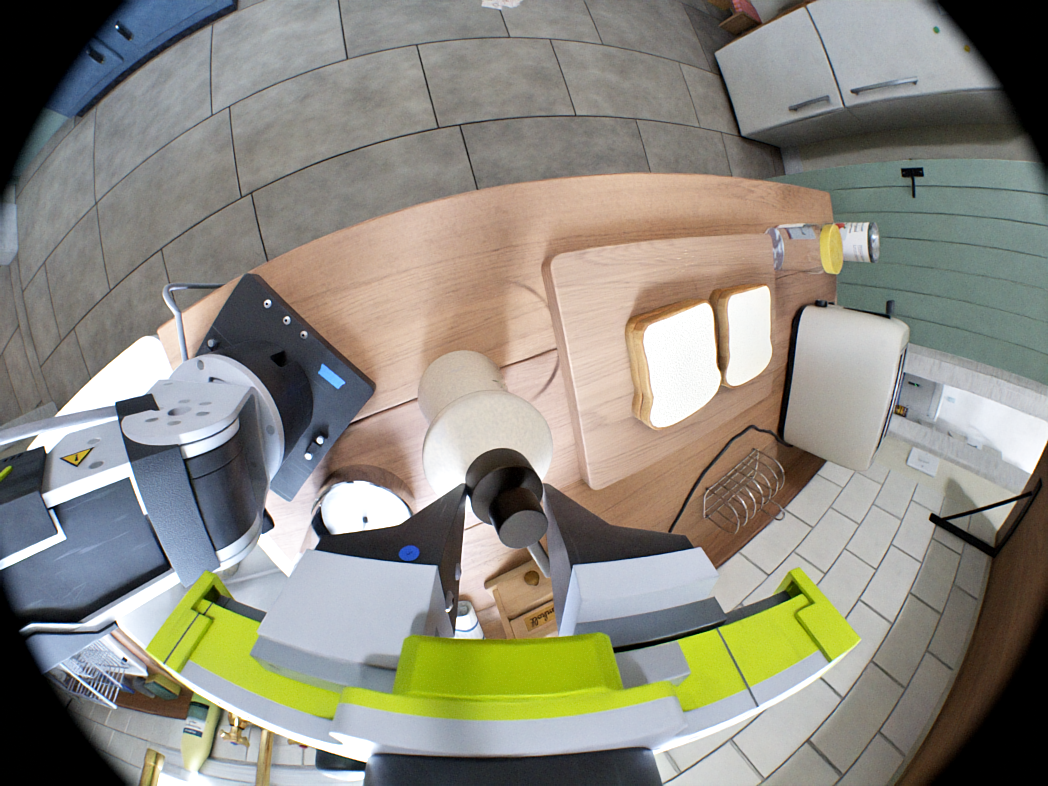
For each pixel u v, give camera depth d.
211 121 0.518
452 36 0.725
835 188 0.876
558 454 0.313
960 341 0.508
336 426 0.218
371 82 0.713
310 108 0.672
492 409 0.138
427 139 0.866
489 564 0.329
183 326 0.150
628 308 0.264
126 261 0.525
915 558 0.232
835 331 0.331
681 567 0.066
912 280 0.676
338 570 0.059
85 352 0.493
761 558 0.410
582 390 0.272
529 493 0.110
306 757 0.202
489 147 0.946
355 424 0.237
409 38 0.679
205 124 0.510
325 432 0.216
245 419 0.131
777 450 0.504
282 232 0.797
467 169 0.950
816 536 0.389
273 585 0.433
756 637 0.050
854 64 0.420
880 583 0.247
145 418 0.066
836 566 0.321
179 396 0.092
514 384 0.275
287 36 0.493
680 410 0.287
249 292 0.166
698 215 0.288
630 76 0.985
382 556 0.069
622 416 0.296
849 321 0.310
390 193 0.893
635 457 0.320
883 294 0.839
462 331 0.247
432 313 0.234
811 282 0.407
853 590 0.269
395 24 0.632
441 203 0.210
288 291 0.189
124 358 0.140
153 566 0.054
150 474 0.055
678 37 0.953
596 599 0.059
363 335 0.221
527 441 0.141
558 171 1.054
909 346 0.785
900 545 0.270
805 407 0.405
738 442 0.432
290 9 0.429
